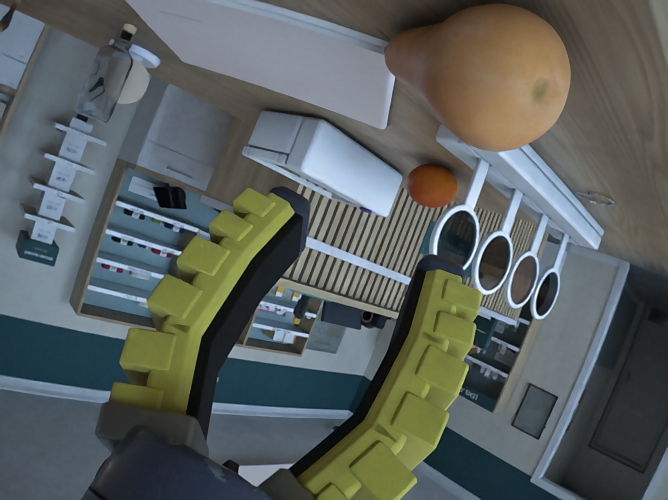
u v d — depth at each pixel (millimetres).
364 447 100
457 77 181
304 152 547
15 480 2187
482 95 179
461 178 571
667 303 4989
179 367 106
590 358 4001
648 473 5094
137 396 100
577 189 410
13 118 2669
